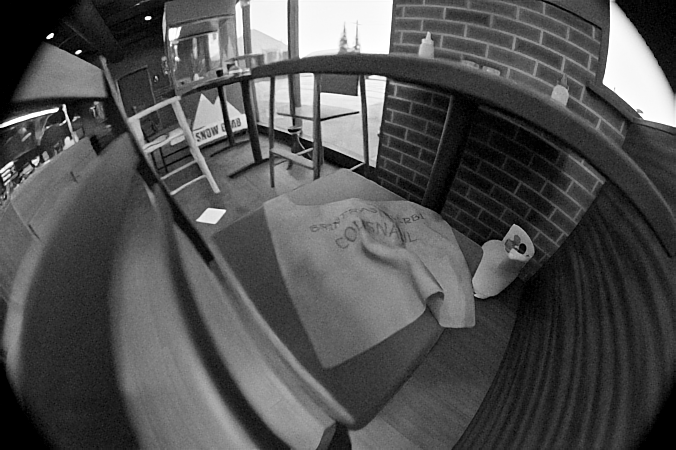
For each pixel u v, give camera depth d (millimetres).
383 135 1071
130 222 1061
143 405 359
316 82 651
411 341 226
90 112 2071
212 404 64
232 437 55
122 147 109
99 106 2316
